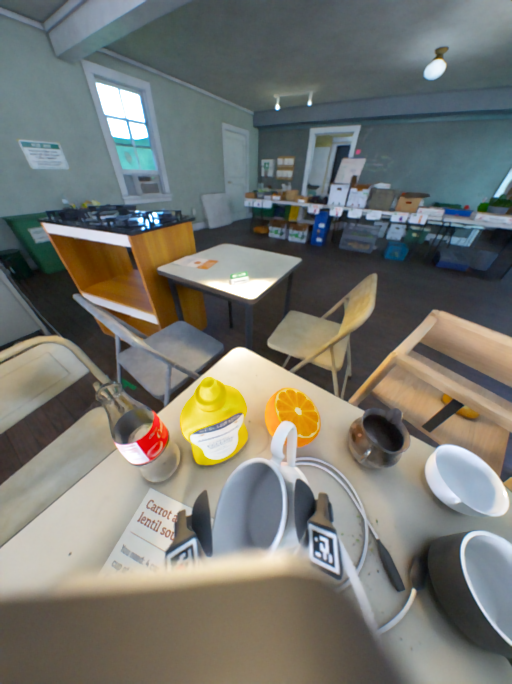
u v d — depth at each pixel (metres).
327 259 3.396
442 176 4.141
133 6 1.560
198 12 1.954
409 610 0.214
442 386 0.482
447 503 0.271
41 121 2.341
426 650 0.193
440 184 4.217
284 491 0.154
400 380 0.711
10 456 0.930
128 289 1.378
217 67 3.006
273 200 4.054
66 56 2.236
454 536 0.225
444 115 3.690
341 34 2.199
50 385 0.524
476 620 0.176
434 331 0.738
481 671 0.182
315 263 3.217
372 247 3.669
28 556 0.238
